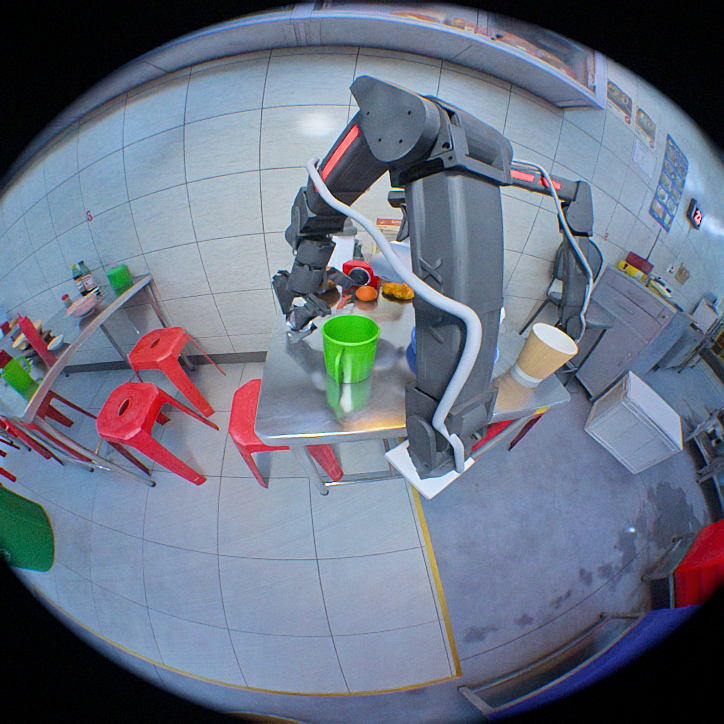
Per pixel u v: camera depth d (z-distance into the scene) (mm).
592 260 973
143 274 774
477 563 654
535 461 1026
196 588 438
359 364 355
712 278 1020
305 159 581
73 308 429
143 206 526
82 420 836
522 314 1371
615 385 1177
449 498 888
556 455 1050
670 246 829
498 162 96
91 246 536
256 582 535
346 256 659
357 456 1018
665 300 725
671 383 1723
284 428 318
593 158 487
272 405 344
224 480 843
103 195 383
